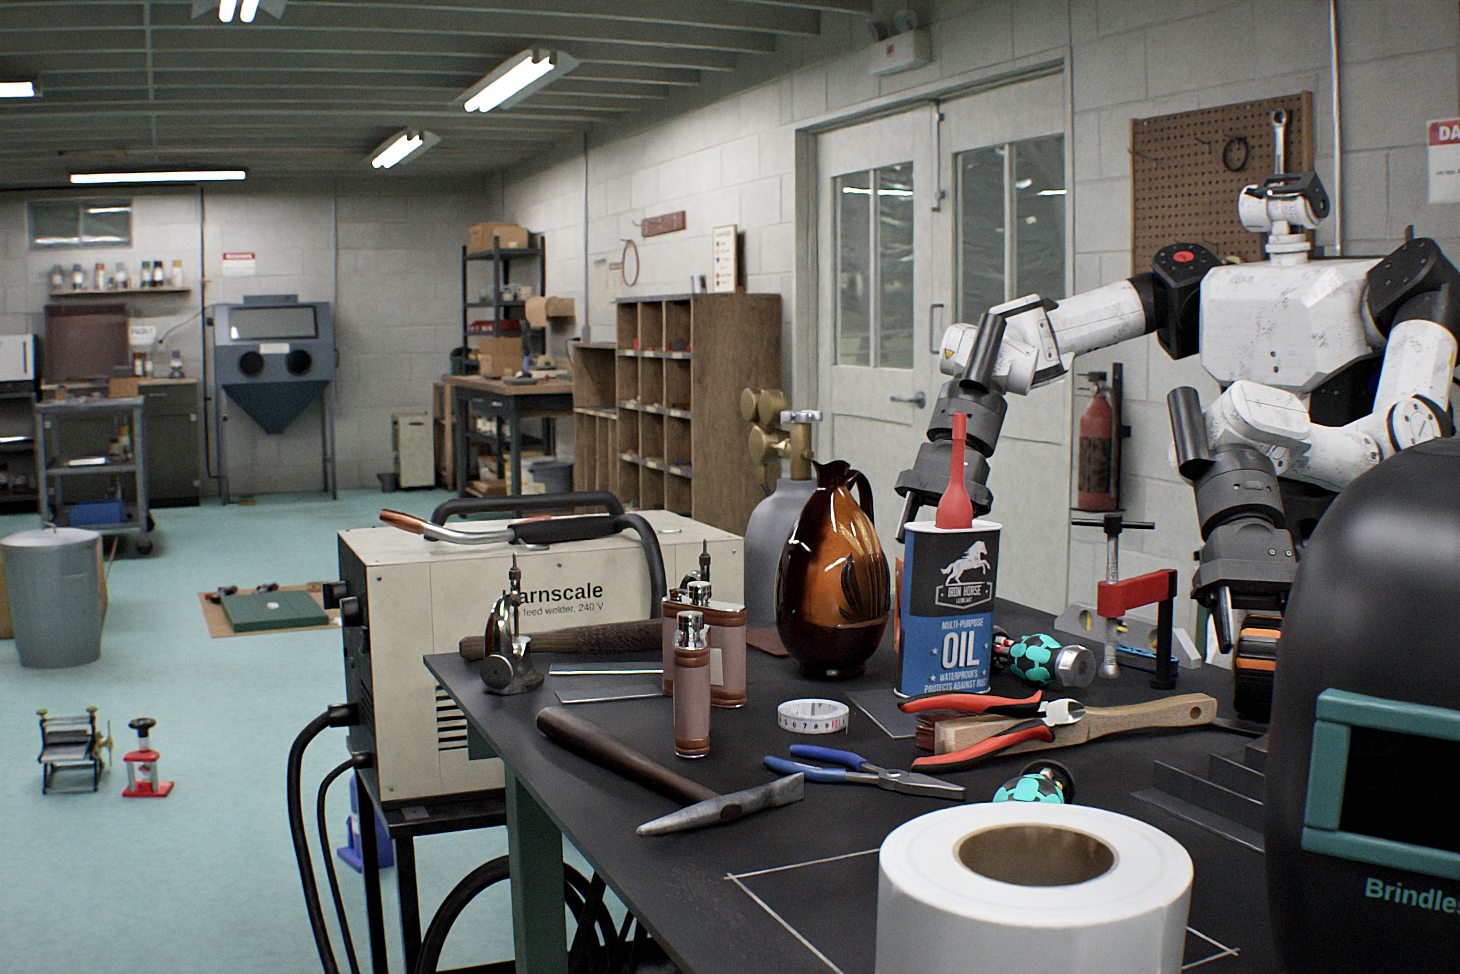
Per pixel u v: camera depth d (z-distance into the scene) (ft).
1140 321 6.210
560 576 5.600
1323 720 1.829
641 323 19.168
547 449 27.951
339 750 12.291
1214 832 2.949
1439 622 1.746
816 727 3.814
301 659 15.706
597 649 4.817
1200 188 10.302
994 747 3.481
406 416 31.596
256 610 17.715
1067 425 12.295
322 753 12.185
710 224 19.856
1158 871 1.942
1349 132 8.879
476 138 26.546
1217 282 5.788
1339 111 8.892
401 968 7.957
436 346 32.908
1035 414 13.250
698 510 17.658
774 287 17.964
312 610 17.813
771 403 6.693
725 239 18.946
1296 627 1.960
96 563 15.342
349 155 28.080
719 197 19.492
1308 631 1.922
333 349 30.101
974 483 5.177
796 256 17.315
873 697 4.152
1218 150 10.064
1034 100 12.857
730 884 2.765
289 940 8.261
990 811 2.229
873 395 16.263
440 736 5.467
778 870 2.838
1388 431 4.520
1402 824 2.912
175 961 7.835
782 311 17.782
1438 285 4.925
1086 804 3.187
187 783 11.194
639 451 20.340
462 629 5.455
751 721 3.947
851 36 15.585
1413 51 8.233
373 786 5.592
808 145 17.178
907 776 3.340
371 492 31.775
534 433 29.586
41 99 18.430
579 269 25.944
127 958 7.812
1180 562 10.975
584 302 25.496
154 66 16.733
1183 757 3.509
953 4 13.517
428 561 5.366
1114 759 3.519
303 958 8.016
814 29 16.263
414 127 23.423
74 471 22.096
